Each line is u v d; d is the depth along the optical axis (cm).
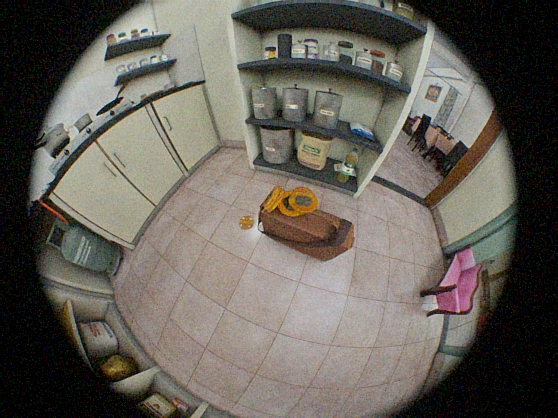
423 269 47.1
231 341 38.9
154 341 28.2
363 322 39.7
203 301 50.9
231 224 78.9
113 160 37.3
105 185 35.9
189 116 81.1
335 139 86.6
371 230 71.6
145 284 50.6
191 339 36.1
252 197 91.2
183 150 92.0
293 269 62.1
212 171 112.0
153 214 82.0
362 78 36.2
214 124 114.5
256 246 70.4
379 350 25.6
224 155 127.5
